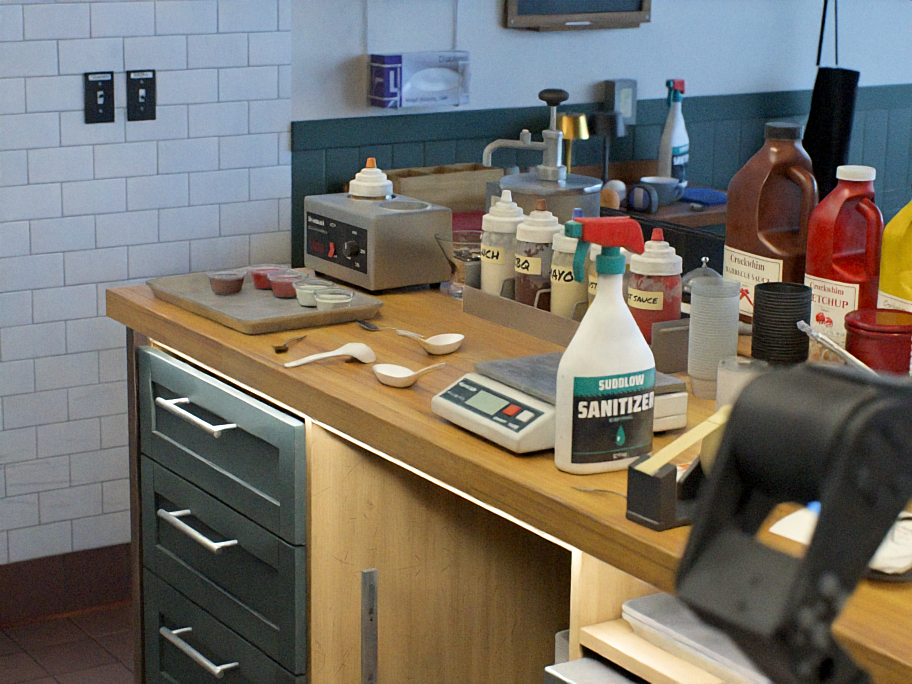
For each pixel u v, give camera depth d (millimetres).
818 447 970
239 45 4631
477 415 2370
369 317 2976
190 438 3044
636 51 5249
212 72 4608
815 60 5590
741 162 5520
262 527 2855
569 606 3046
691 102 5370
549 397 2332
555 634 3043
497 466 2273
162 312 3000
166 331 2976
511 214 2963
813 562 963
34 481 4579
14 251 4440
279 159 4748
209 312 2945
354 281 3159
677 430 2428
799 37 5541
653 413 2281
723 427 1024
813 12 5550
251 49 4650
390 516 2834
